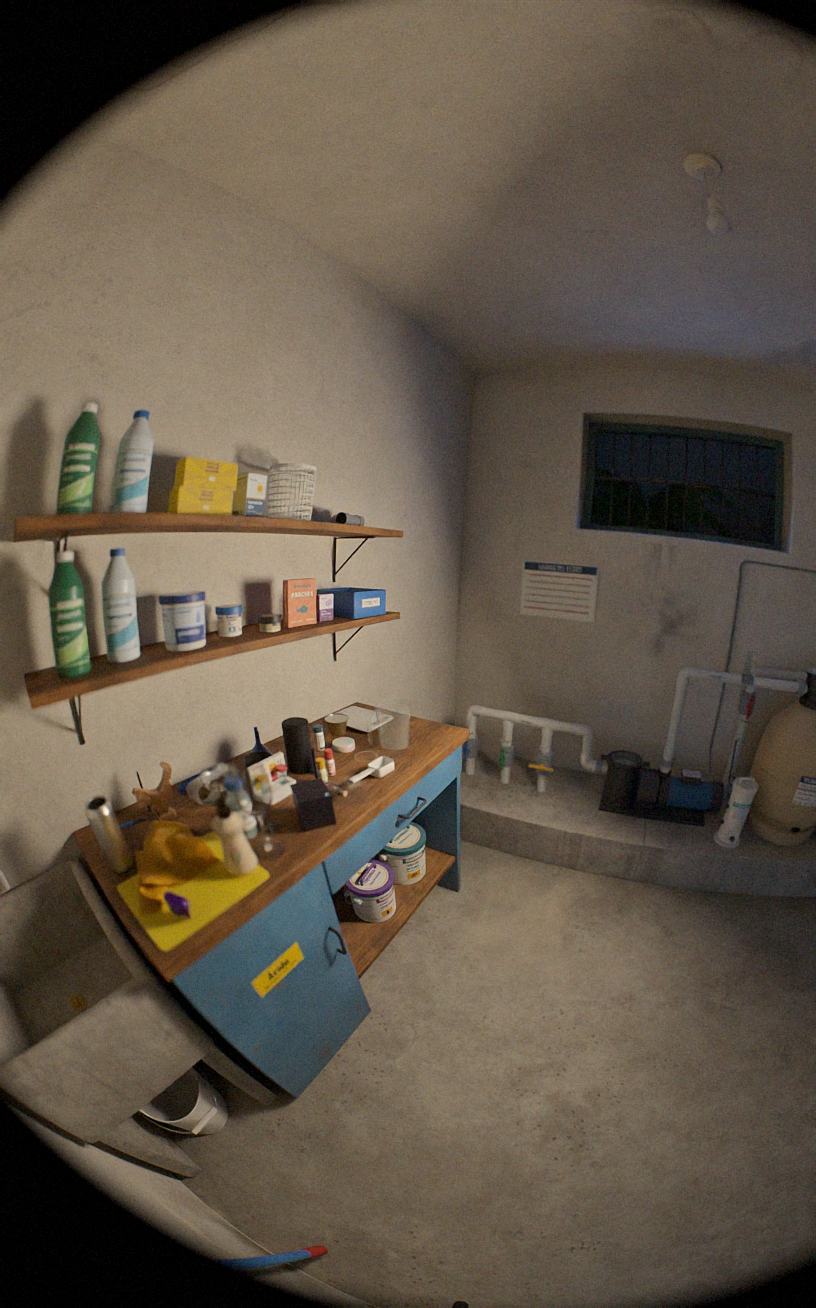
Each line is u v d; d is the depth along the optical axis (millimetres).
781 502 1880
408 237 855
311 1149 345
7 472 265
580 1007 1040
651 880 1706
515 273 1107
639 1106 607
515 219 786
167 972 325
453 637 2455
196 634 739
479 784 2177
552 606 2275
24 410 249
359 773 1078
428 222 784
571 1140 507
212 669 949
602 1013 1007
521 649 2393
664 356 1648
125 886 431
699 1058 752
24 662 392
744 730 1954
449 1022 951
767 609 1890
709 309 1143
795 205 423
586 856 1794
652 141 368
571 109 295
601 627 2214
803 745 1475
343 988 790
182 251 408
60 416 351
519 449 2168
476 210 738
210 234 444
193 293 525
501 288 1217
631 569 2101
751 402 1684
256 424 922
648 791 1862
